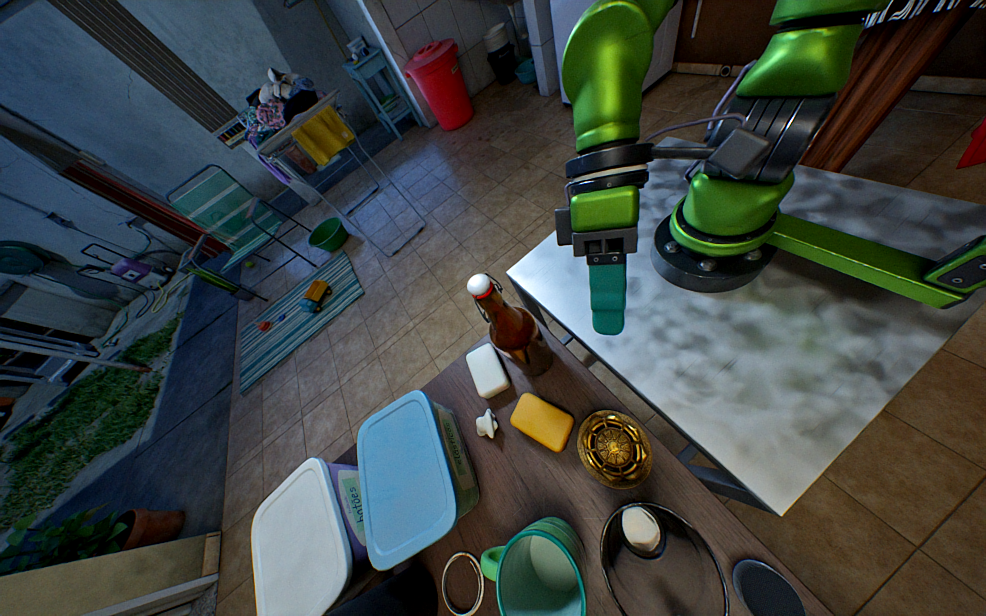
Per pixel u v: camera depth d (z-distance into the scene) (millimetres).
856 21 219
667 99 1935
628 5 161
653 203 567
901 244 382
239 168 3510
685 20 1815
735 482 342
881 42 660
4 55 2294
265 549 369
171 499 1633
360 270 2178
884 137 1248
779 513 296
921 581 659
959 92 1222
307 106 1431
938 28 591
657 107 1928
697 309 431
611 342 452
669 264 439
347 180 3247
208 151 3270
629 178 198
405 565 389
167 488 1691
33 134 1949
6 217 2777
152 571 1142
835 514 754
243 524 1378
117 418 2256
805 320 375
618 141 197
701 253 396
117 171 2320
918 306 342
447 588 359
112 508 1770
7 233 2838
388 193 2700
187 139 3123
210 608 1215
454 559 365
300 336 1997
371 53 2683
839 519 748
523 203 1901
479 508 393
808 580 715
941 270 269
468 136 2729
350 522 373
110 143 2852
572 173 215
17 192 2724
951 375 810
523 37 2782
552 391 441
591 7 182
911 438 776
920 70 649
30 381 2803
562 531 297
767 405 344
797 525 767
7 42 2269
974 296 330
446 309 1644
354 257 2310
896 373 319
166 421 2050
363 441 400
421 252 2021
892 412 814
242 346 2196
